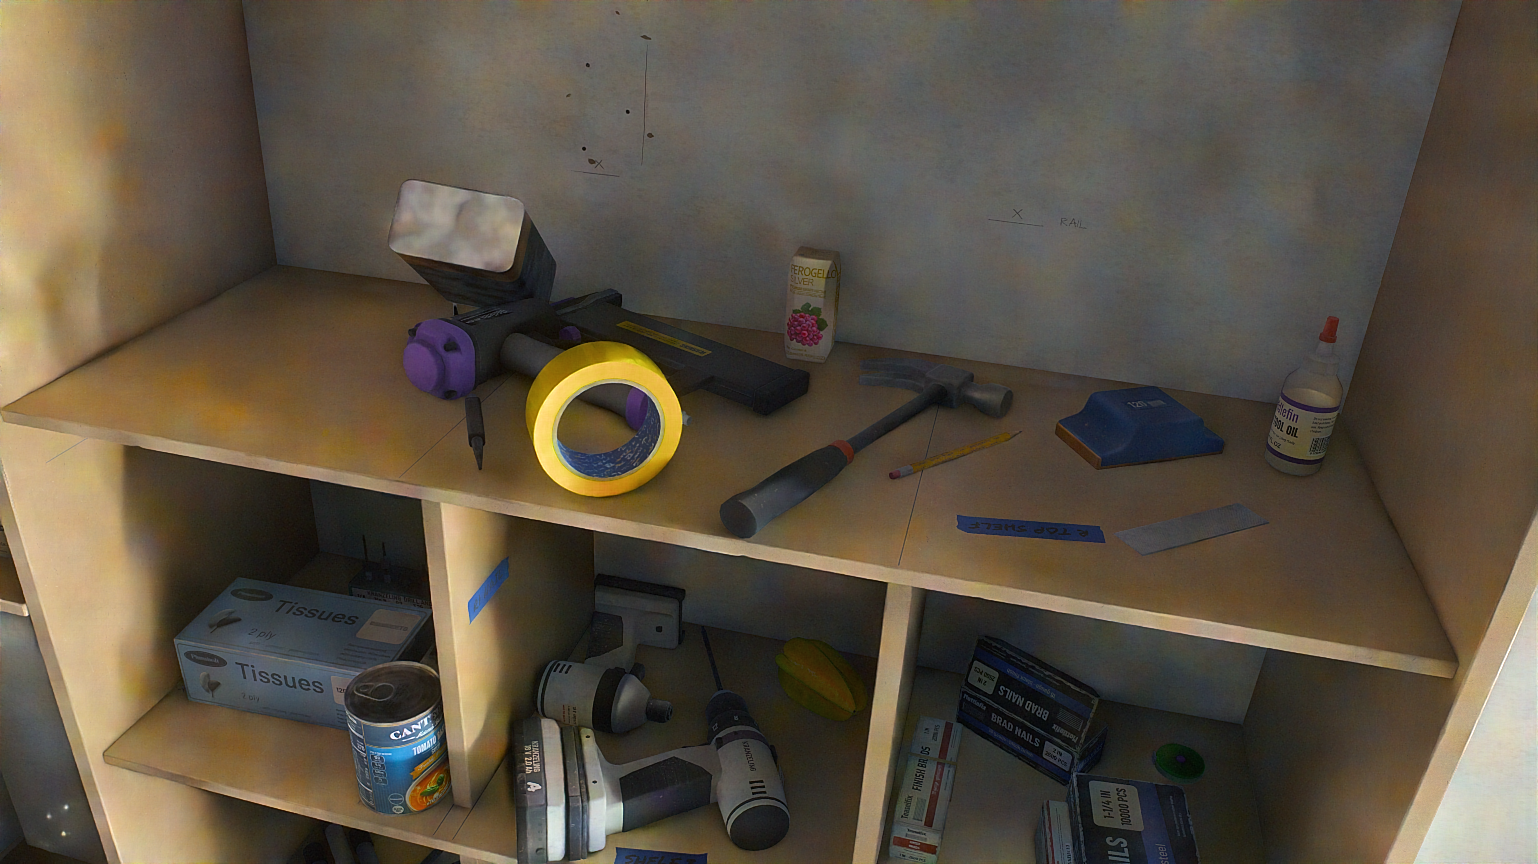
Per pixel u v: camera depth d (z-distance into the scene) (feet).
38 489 3.184
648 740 3.807
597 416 3.162
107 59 3.182
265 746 3.668
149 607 3.717
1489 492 2.349
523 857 3.273
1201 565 2.650
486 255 3.151
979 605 4.076
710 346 3.428
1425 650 2.395
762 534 2.668
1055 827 3.324
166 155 3.477
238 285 3.904
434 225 3.153
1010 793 3.677
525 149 3.709
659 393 2.702
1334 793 2.983
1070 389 3.503
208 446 2.891
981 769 3.769
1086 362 3.591
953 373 3.342
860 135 3.442
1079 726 3.623
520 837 3.238
